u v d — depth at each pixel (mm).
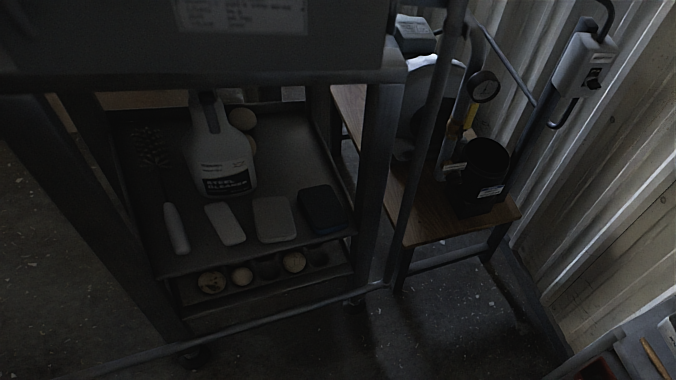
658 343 858
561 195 1248
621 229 1087
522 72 1232
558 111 1164
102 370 782
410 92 1021
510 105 1322
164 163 775
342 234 875
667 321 843
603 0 753
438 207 1176
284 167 893
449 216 1177
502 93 1339
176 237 725
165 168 792
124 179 739
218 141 713
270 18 446
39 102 417
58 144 455
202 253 749
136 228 709
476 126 1509
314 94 915
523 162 1144
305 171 909
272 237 792
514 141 1348
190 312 848
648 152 967
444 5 567
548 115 1014
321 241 852
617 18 940
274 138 915
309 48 495
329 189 879
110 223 569
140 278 684
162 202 762
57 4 354
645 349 828
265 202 814
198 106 654
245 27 441
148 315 772
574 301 1328
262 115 930
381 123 666
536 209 1328
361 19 497
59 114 1153
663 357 846
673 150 919
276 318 947
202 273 881
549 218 1321
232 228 762
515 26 1209
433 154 1235
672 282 1016
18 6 315
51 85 407
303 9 454
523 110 1250
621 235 1104
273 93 976
